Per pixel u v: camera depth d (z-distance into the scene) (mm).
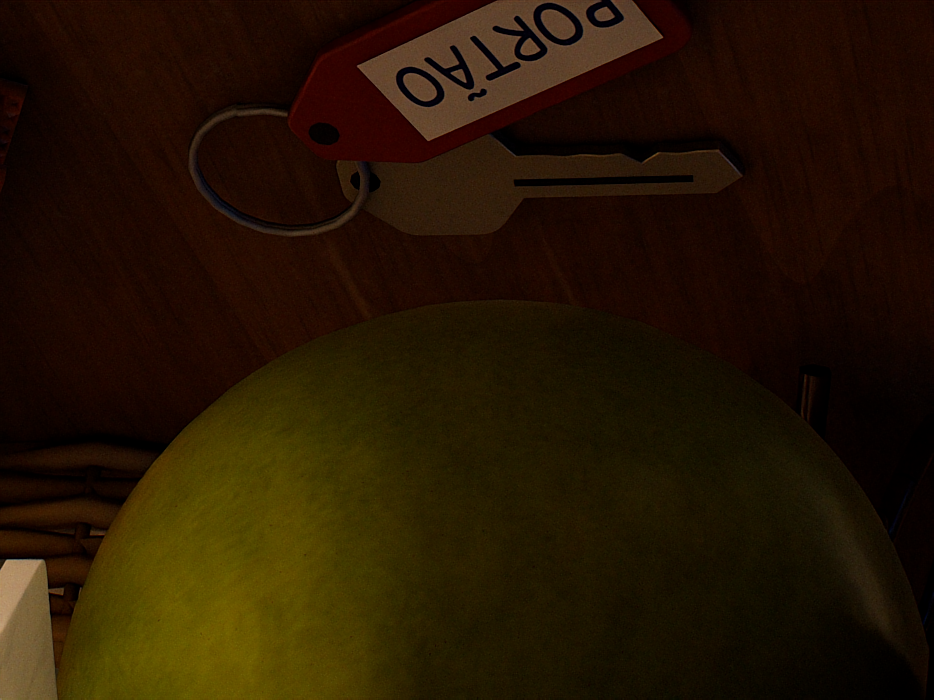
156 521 192
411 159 320
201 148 335
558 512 175
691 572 173
